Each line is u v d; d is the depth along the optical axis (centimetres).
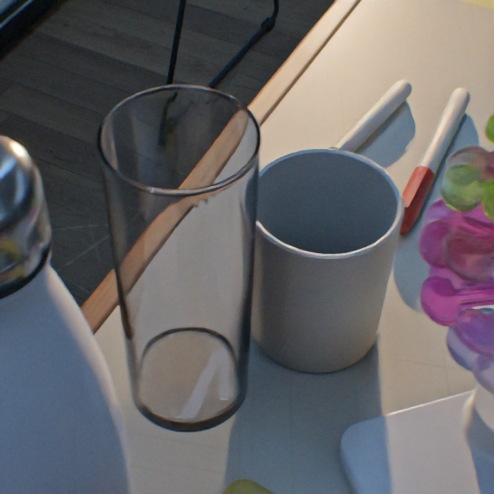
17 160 27.3
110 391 33.9
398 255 61.7
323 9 241.1
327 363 55.0
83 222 193.4
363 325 53.9
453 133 68.0
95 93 218.9
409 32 76.8
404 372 56.0
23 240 27.2
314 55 74.8
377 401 54.7
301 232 57.6
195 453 52.3
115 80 222.0
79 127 211.5
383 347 57.1
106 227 192.7
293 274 50.3
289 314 52.6
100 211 195.5
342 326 53.0
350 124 69.7
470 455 51.4
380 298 53.7
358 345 55.0
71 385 31.2
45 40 231.0
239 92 220.1
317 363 55.0
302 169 54.6
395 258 61.6
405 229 62.2
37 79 221.7
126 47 229.9
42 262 28.5
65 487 32.6
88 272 185.2
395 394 55.0
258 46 231.1
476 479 50.5
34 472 31.6
